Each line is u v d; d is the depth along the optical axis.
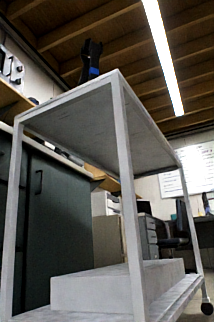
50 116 0.882
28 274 0.876
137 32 2.328
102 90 0.725
